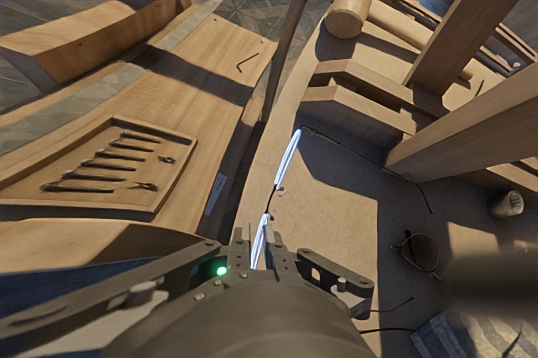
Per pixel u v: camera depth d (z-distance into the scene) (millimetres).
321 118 332
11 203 344
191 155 469
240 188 897
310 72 351
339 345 64
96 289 83
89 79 423
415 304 344
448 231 417
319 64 330
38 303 578
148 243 214
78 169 381
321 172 324
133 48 466
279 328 58
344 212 328
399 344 308
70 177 376
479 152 225
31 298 577
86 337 76
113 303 82
